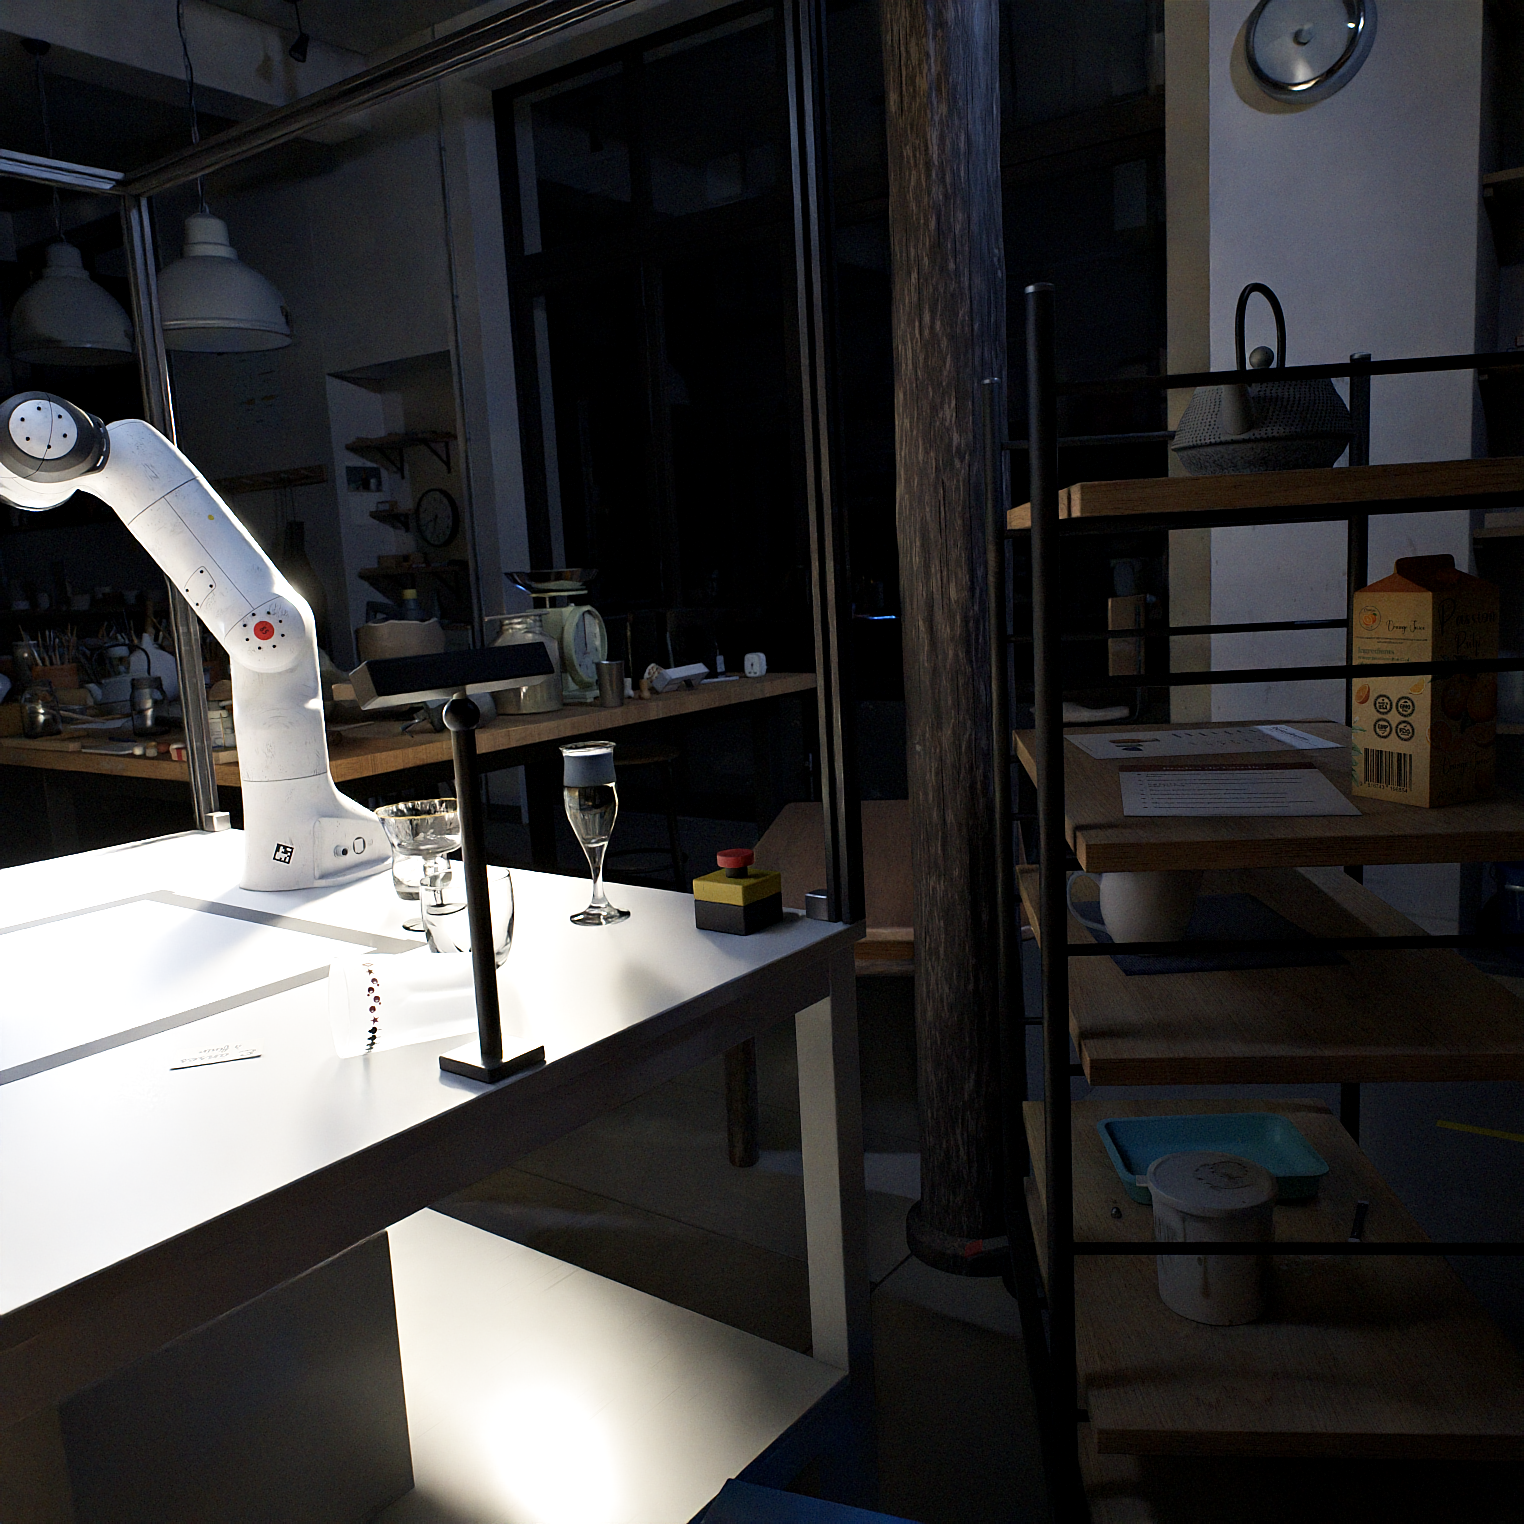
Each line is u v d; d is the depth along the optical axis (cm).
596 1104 110.4
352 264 603.3
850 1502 147.5
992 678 181.8
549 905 153.9
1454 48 304.2
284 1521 118.1
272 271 637.6
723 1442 134.0
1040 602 117.7
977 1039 202.0
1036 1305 169.4
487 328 564.5
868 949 236.9
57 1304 74.4
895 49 184.7
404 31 555.7
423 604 657.6
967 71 182.0
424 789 464.5
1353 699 128.2
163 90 521.2
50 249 476.0
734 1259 214.3
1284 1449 122.1
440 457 626.8
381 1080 102.8
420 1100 98.5
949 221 184.7
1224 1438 122.5
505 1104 100.8
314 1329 119.7
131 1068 108.4
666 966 128.0
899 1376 181.5
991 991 201.5
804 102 127.1
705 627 364.6
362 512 646.0
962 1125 205.0
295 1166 88.5
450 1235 179.2
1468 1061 115.8
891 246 191.2
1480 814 118.2
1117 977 140.6
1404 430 322.4
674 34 503.5
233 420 674.4
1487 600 121.8
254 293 371.4
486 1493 128.5
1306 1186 162.6
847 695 136.8
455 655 99.0
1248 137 332.7
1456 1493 129.6
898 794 499.1
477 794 101.2
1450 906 332.9
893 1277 206.4
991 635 180.9
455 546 637.4
